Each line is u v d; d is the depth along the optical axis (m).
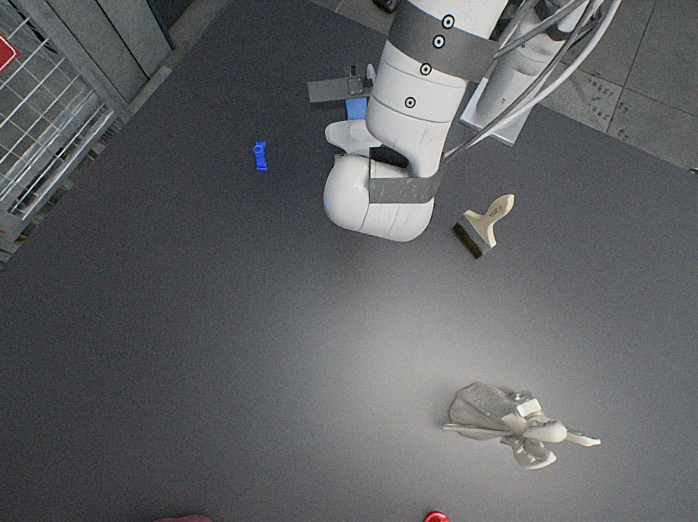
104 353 0.653
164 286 0.688
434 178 0.320
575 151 0.779
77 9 1.392
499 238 0.722
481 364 0.655
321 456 0.611
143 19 1.655
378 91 0.288
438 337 0.667
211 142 0.776
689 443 0.622
